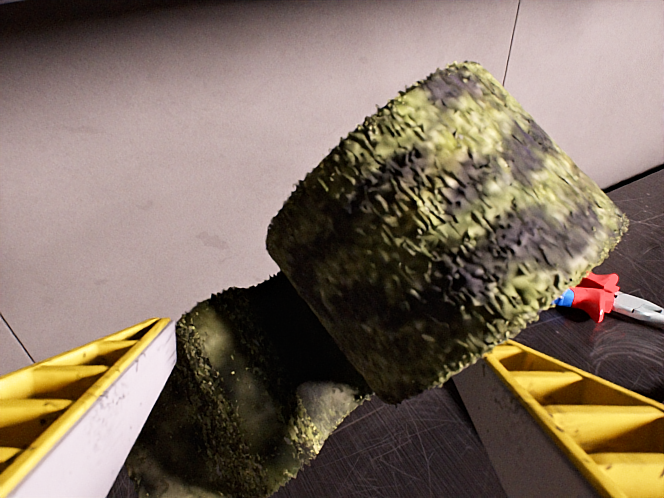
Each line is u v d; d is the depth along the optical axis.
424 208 0.082
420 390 0.089
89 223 0.332
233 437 0.109
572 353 0.427
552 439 0.066
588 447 0.073
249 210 0.390
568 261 0.080
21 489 0.054
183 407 0.129
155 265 0.377
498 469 0.082
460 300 0.081
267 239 0.104
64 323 0.367
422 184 0.083
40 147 0.291
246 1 0.300
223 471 0.126
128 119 0.306
